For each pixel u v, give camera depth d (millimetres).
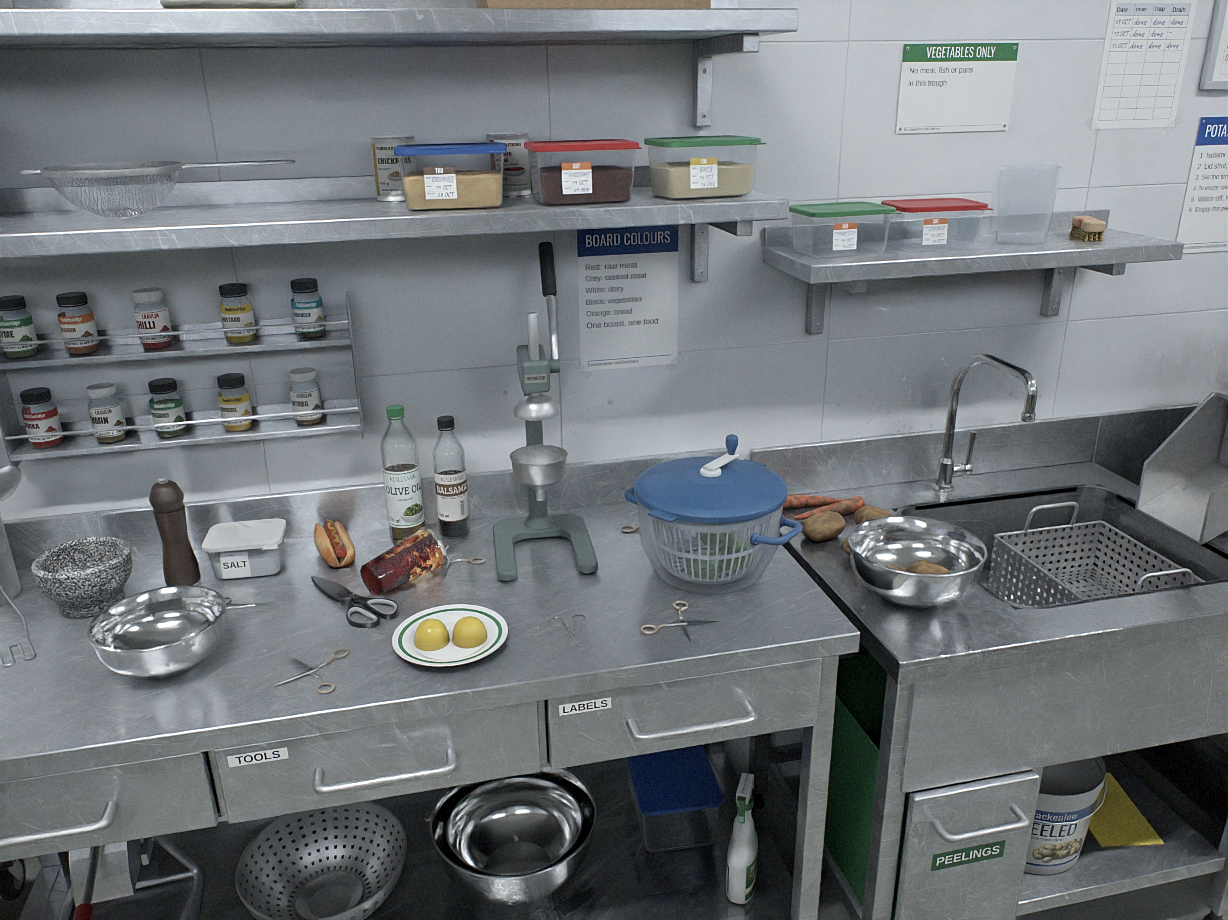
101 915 1932
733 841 1907
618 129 1853
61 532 1860
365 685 1488
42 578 1639
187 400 1847
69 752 1357
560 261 1918
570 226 1595
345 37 1509
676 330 2025
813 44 1881
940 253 1886
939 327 2170
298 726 1426
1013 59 1982
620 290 1966
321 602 1729
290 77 1692
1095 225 1977
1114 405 2359
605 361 2013
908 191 2036
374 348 1895
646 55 1817
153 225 1472
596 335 1988
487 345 1945
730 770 2308
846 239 1844
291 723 1422
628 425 2079
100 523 1871
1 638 1633
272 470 1934
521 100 1794
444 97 1761
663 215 1625
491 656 1558
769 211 1665
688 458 1860
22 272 1704
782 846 2346
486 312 1920
